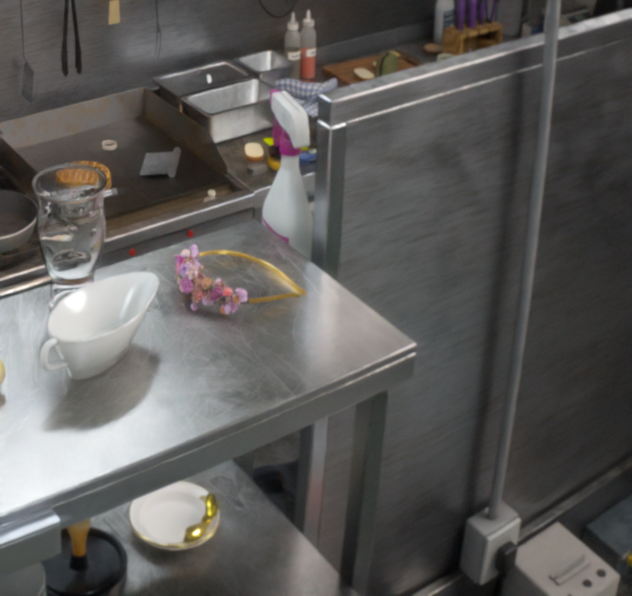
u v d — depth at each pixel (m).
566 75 1.655
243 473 1.657
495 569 1.839
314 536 1.684
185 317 1.413
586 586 1.801
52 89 3.901
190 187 3.509
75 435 1.228
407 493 1.760
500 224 1.676
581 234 1.785
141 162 3.679
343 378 1.285
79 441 1.218
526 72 1.610
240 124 3.772
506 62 1.582
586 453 1.992
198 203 3.484
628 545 1.946
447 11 4.423
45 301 1.465
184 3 4.031
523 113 1.631
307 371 1.297
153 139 3.825
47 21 3.820
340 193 1.504
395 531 1.776
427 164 1.565
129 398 1.278
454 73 1.539
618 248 1.850
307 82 4.185
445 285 1.656
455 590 1.868
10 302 1.468
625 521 2.002
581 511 1.999
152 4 3.976
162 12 4.002
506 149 1.635
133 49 3.994
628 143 1.781
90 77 3.951
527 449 1.888
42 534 1.128
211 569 1.493
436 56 4.358
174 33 4.048
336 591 1.435
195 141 3.723
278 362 1.317
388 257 1.582
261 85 3.912
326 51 4.323
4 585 1.411
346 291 1.438
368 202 1.533
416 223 1.588
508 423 1.771
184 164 3.649
